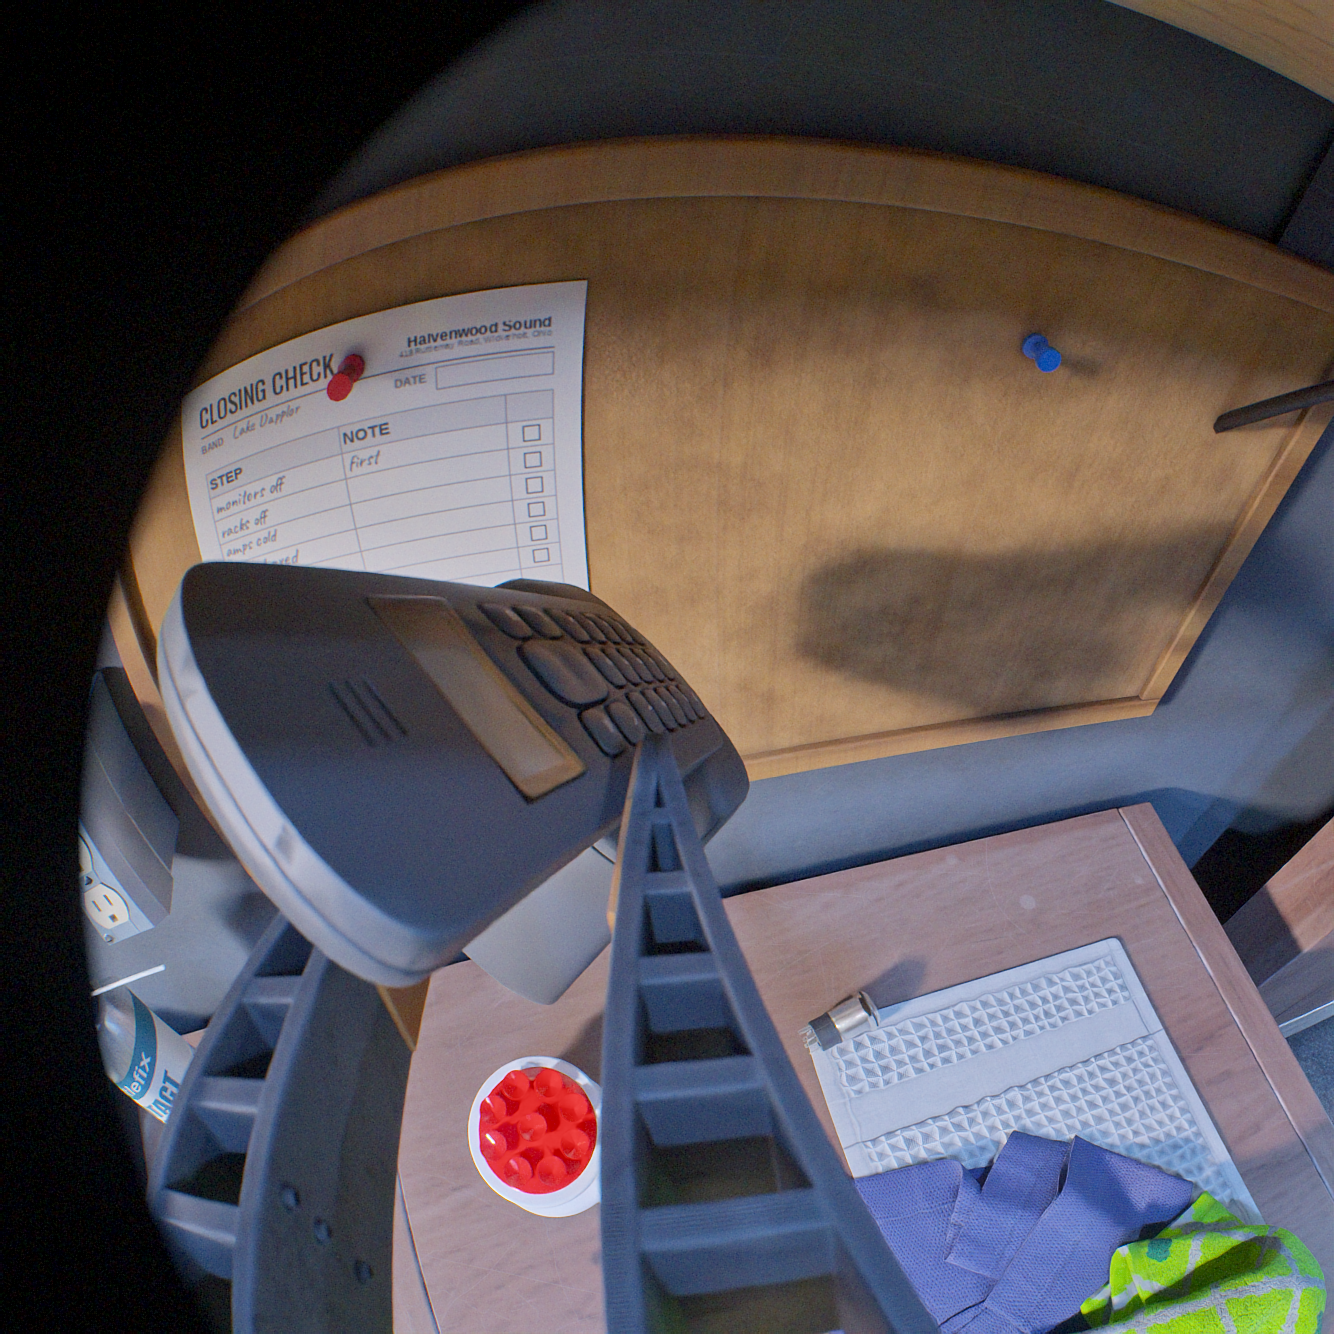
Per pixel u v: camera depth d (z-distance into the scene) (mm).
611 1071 56
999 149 162
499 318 125
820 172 137
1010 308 203
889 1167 353
